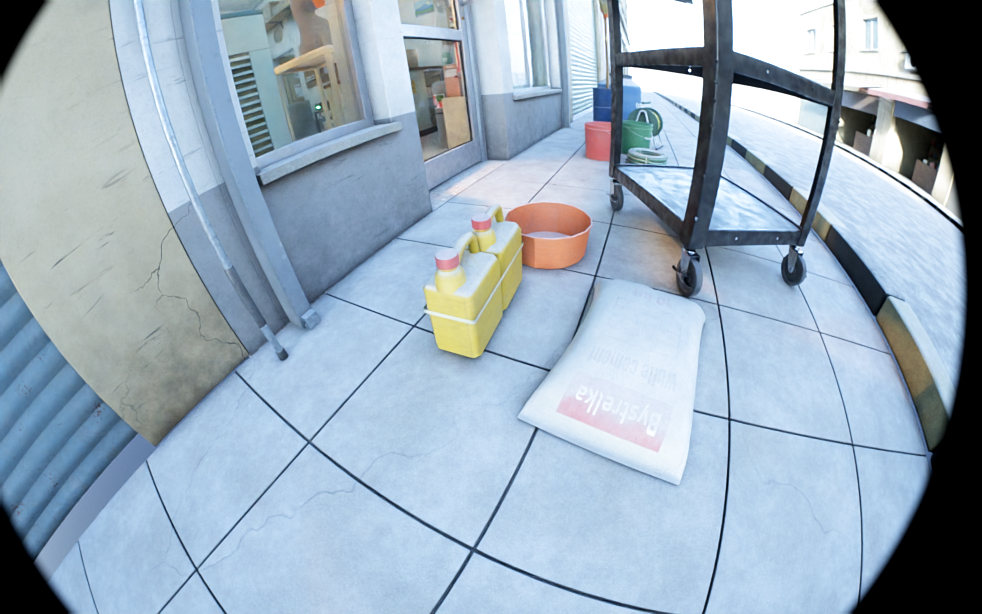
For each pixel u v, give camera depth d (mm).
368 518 442
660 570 297
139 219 459
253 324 799
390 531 423
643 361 497
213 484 475
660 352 494
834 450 302
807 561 181
